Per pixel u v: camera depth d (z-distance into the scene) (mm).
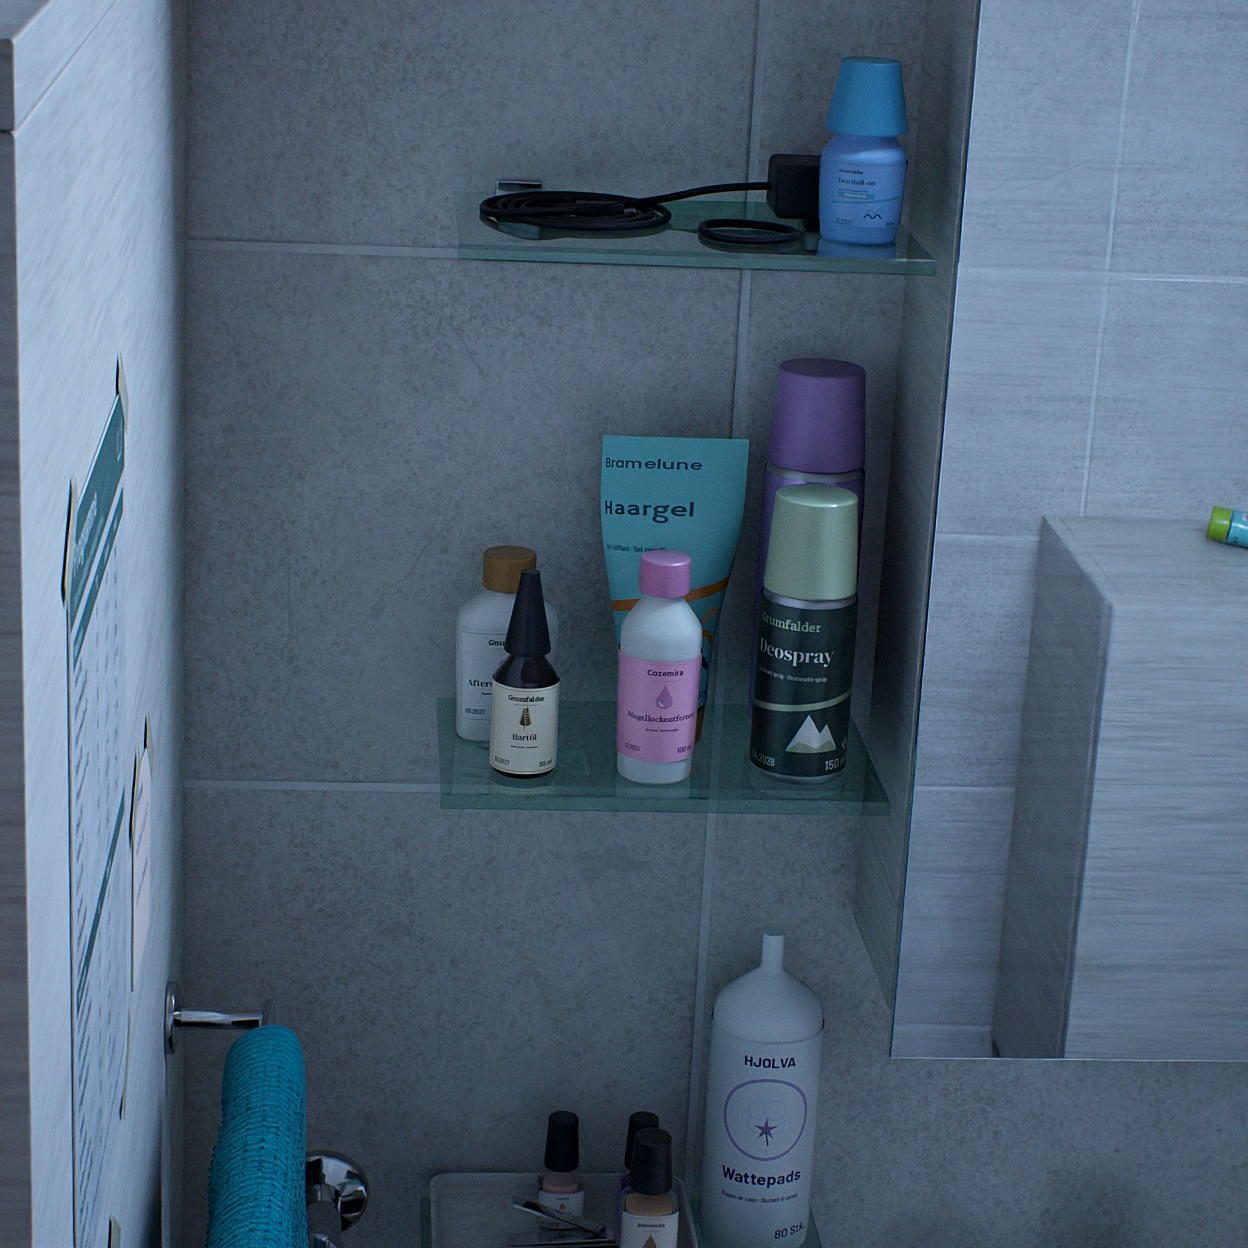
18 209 790
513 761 1483
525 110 1506
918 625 1491
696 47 1503
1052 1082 1711
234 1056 1446
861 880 1642
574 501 1575
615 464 1510
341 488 1563
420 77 1497
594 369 1553
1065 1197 1737
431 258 1527
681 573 1462
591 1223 1644
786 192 1474
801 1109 1624
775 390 1564
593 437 1565
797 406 1509
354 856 1631
